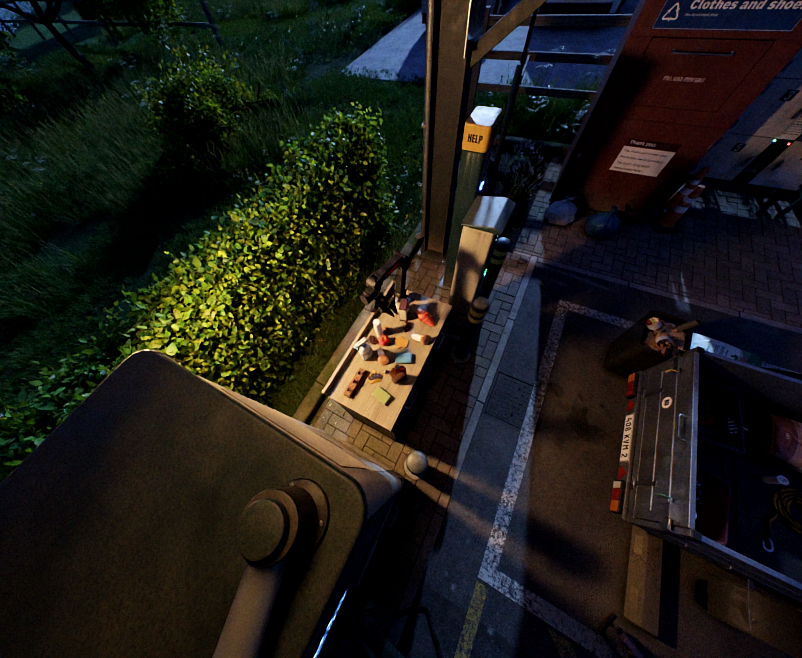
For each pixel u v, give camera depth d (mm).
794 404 1567
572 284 2794
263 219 1955
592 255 2948
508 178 3694
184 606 367
